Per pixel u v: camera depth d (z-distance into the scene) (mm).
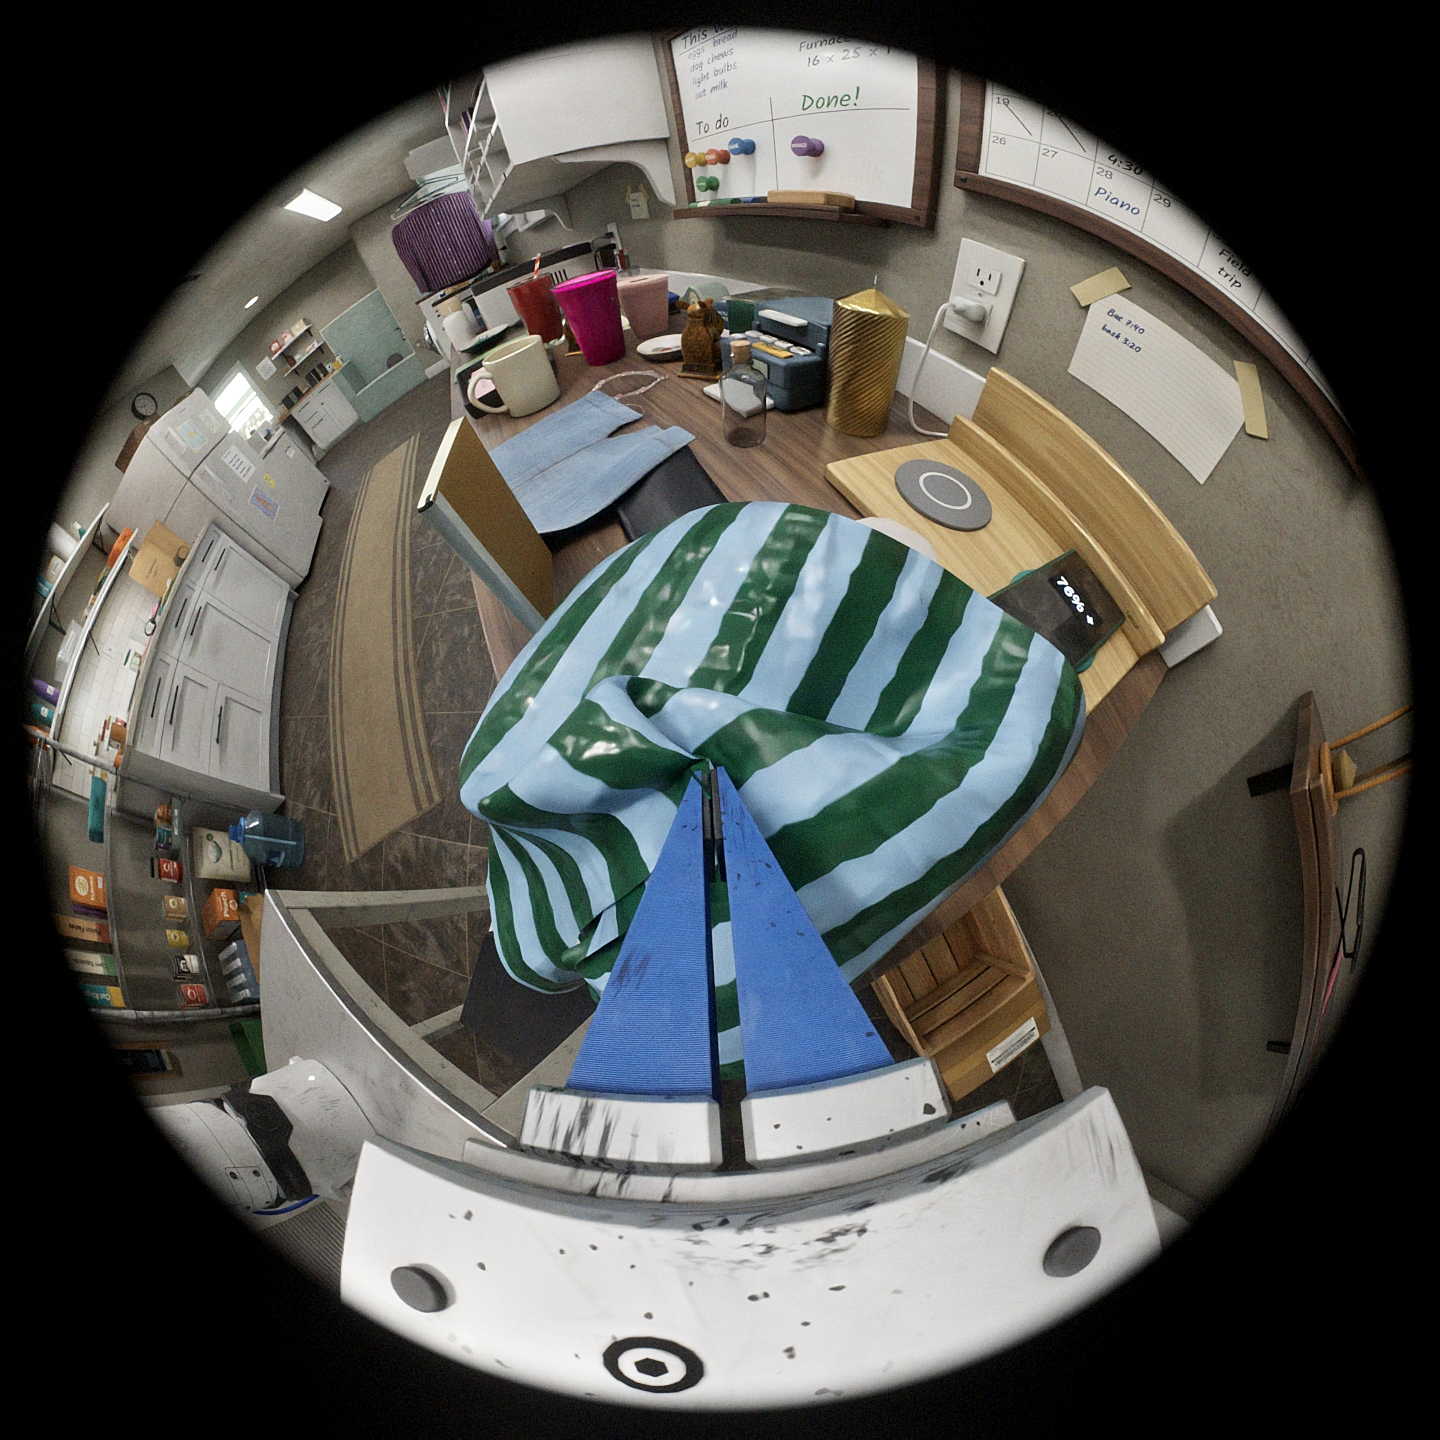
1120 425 148
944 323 222
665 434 270
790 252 275
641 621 162
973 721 147
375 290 1358
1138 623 187
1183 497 129
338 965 220
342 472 2074
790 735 126
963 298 170
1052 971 571
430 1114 149
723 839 92
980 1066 555
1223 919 156
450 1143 140
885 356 219
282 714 1238
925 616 159
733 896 76
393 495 1643
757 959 61
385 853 982
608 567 190
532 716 158
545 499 305
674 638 156
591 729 117
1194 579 132
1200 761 198
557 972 185
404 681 1172
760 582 154
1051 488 228
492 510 184
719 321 313
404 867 965
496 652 260
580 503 287
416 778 1050
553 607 264
